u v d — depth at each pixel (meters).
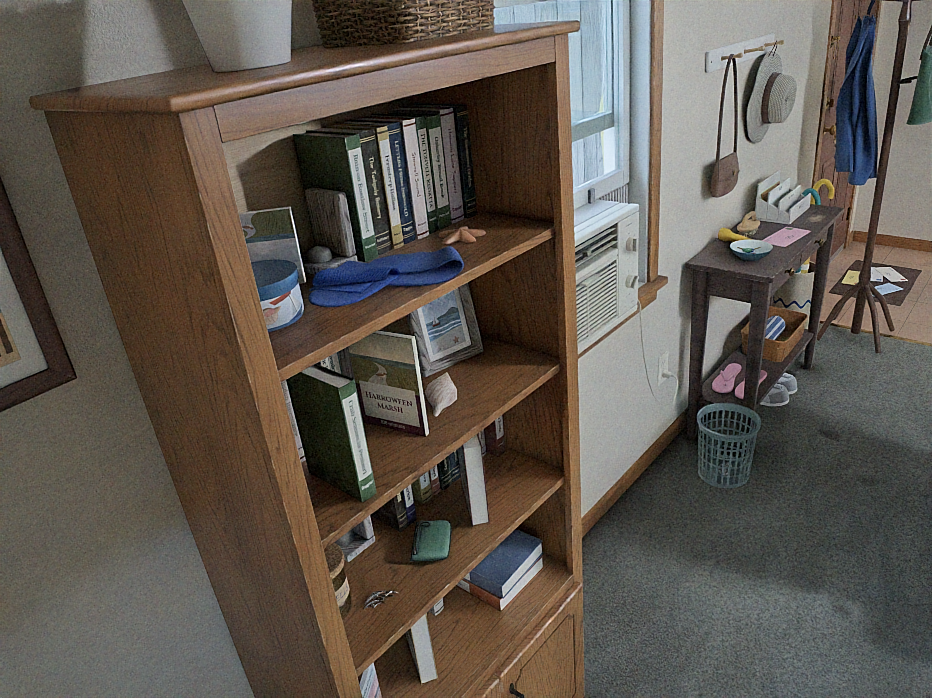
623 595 2.264
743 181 2.946
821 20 3.269
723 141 2.684
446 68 0.942
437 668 1.449
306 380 1.026
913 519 2.419
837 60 3.611
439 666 1.453
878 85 4.323
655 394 2.750
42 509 1.042
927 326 3.635
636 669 2.014
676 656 2.038
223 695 1.408
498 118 1.272
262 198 1.185
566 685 1.729
